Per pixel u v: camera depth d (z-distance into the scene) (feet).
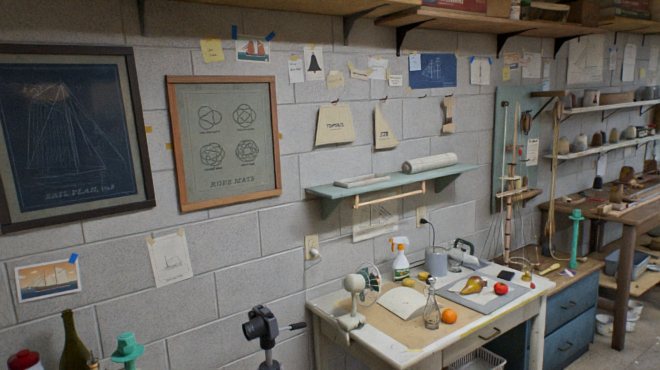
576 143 9.844
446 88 7.329
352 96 6.187
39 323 4.332
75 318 4.513
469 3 6.101
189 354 5.312
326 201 6.002
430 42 6.943
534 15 7.556
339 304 6.047
